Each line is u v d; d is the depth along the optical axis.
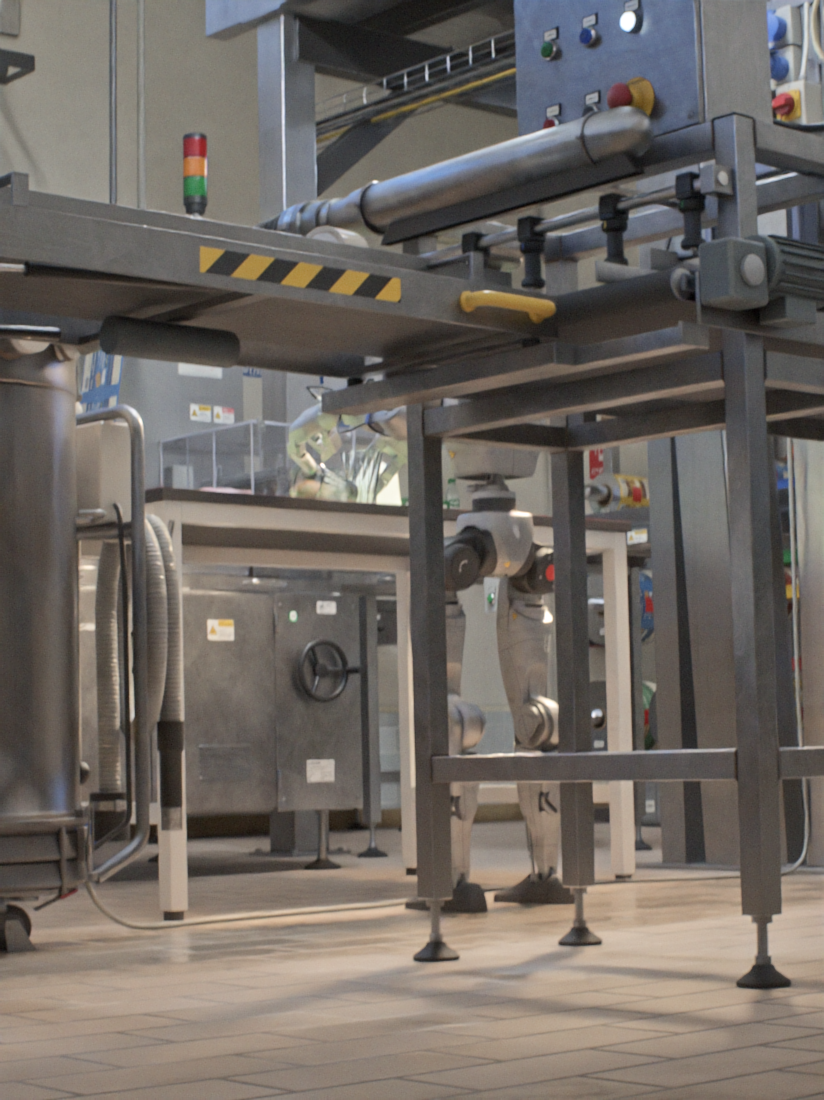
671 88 2.932
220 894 4.862
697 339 2.724
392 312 2.709
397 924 3.925
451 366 2.981
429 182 3.127
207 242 2.532
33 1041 2.386
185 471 6.095
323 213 3.314
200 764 5.499
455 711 4.206
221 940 3.660
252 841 7.748
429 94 6.733
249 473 5.999
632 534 5.952
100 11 8.226
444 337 3.007
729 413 2.822
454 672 4.267
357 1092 1.993
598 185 2.935
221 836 8.271
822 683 5.111
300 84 6.819
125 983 2.990
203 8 8.546
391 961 3.237
